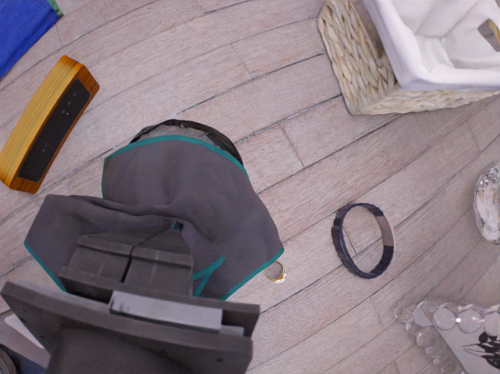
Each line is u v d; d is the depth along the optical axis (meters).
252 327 0.110
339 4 0.271
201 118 0.310
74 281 0.099
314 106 0.327
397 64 0.208
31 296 0.088
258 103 0.319
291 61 0.329
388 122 0.339
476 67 0.283
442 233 0.337
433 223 0.336
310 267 0.310
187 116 0.308
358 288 0.315
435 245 0.334
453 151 0.351
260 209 0.284
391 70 0.230
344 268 0.315
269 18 0.332
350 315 0.311
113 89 0.300
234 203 0.256
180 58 0.313
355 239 0.319
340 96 0.333
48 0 0.291
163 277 0.113
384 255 0.314
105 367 0.081
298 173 0.317
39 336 0.107
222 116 0.313
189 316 0.098
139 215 0.227
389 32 0.200
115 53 0.304
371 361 0.309
